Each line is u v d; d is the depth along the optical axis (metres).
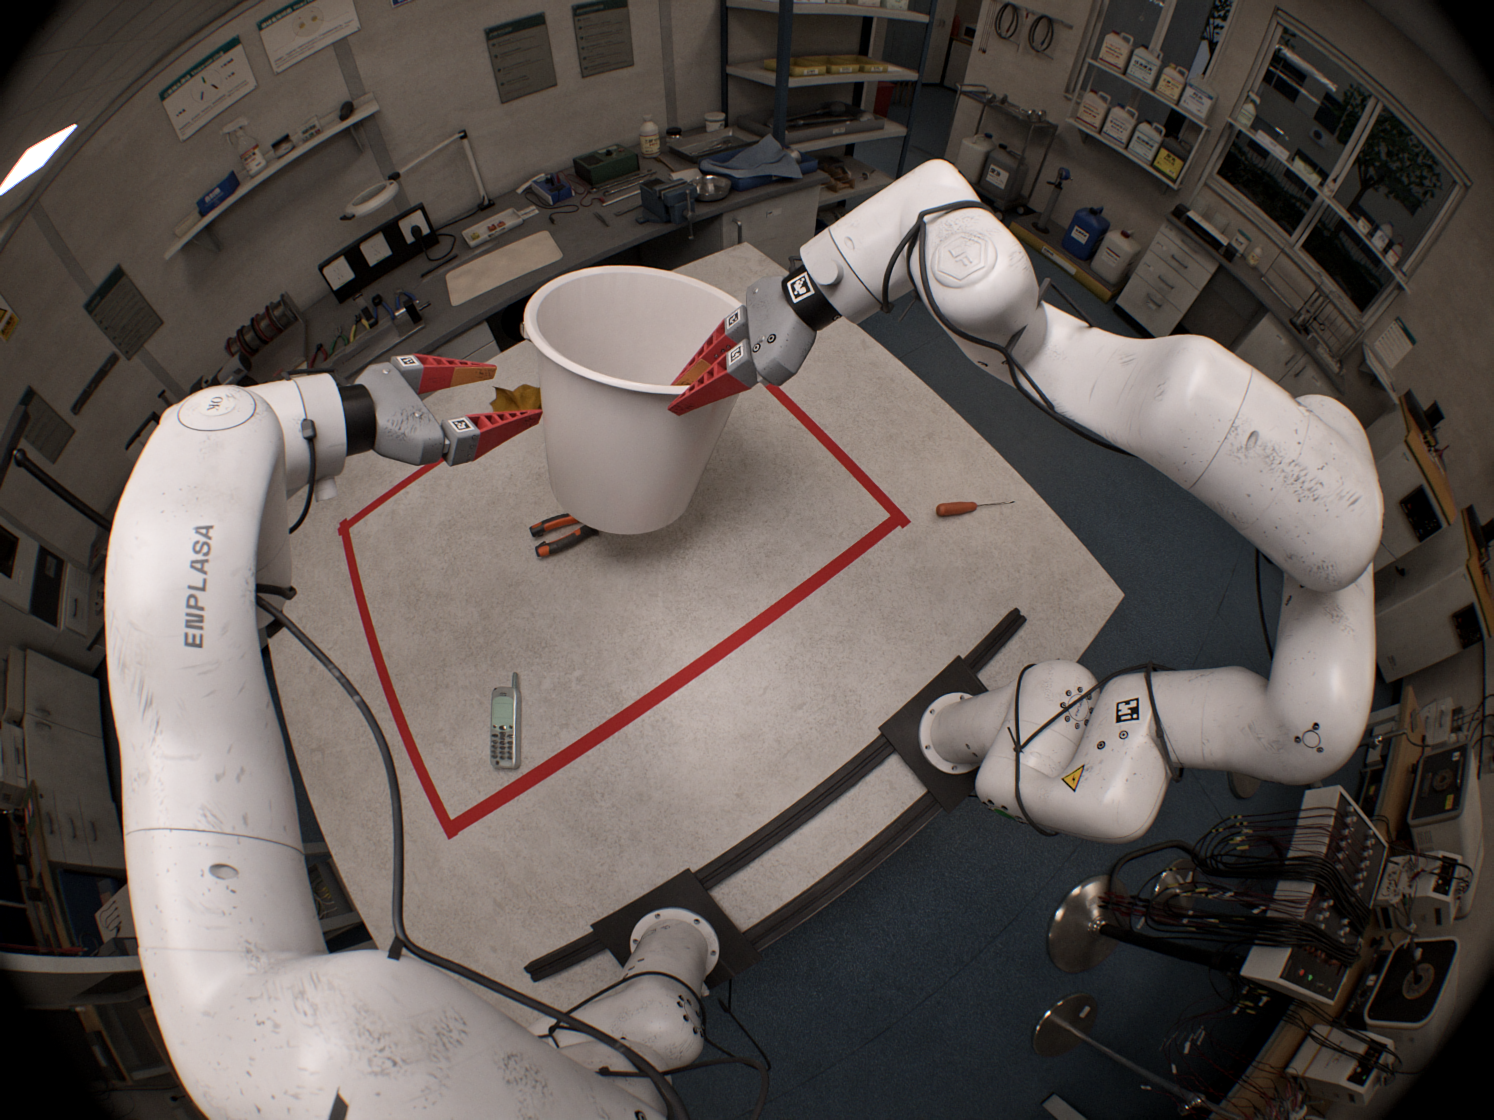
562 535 0.855
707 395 0.427
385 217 1.236
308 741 0.649
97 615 0.671
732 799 0.669
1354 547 0.118
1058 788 0.324
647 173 1.488
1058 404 0.310
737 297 1.147
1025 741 0.388
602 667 0.754
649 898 0.567
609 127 1.523
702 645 0.775
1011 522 0.882
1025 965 1.090
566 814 0.647
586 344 0.628
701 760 0.694
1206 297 2.220
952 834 1.338
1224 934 0.485
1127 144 1.958
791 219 1.636
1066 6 1.582
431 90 0.987
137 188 0.420
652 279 0.600
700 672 0.755
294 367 1.081
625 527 0.633
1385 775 0.602
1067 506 1.891
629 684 0.743
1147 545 1.812
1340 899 0.301
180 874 0.056
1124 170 2.185
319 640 0.740
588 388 0.451
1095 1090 0.728
